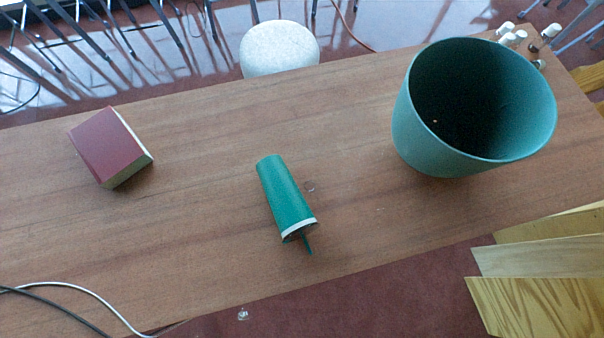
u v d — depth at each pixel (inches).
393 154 29.07
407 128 22.11
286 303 61.09
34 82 82.15
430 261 64.54
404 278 63.13
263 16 93.74
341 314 60.32
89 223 26.18
